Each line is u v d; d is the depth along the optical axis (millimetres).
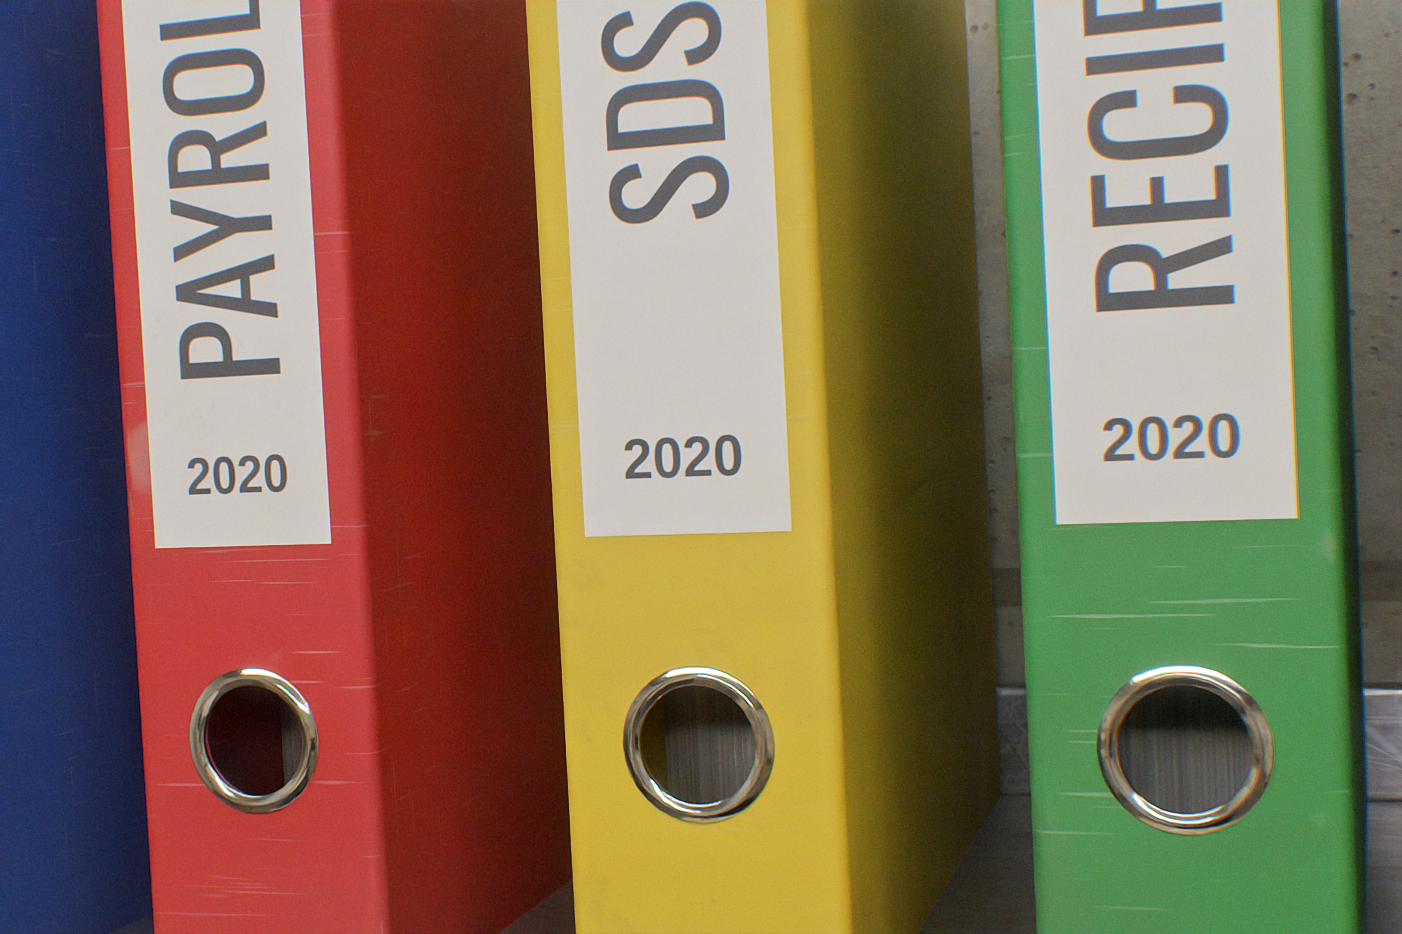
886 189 573
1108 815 468
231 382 537
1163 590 461
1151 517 461
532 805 630
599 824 509
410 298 559
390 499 543
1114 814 468
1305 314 447
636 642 504
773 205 486
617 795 507
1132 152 458
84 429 623
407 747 547
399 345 552
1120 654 465
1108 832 469
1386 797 705
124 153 544
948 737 639
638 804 506
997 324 761
